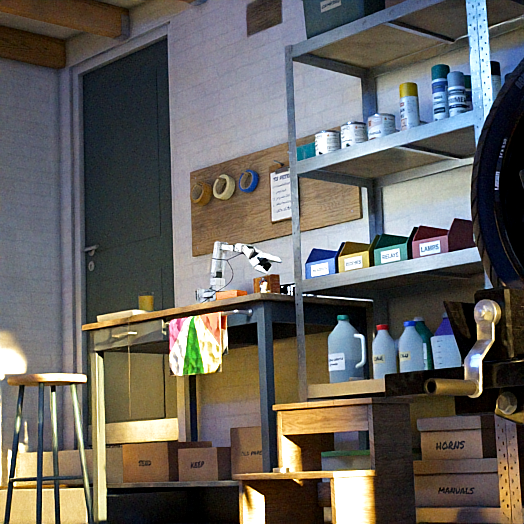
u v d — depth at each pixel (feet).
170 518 18.045
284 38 17.648
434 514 13.007
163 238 19.651
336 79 16.791
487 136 6.995
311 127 17.080
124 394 20.063
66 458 19.245
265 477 12.516
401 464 12.713
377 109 16.175
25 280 20.983
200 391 18.396
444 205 15.199
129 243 20.326
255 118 17.975
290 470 13.341
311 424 13.047
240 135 18.195
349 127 14.768
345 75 16.668
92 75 21.553
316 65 15.676
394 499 12.552
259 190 17.685
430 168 15.352
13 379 15.747
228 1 18.660
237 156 18.207
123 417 20.032
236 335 16.799
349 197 16.336
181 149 19.223
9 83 21.352
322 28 15.018
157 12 19.993
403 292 15.515
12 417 20.430
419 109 15.631
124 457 17.159
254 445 15.215
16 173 21.178
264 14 17.996
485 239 6.945
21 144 21.331
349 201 16.330
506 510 12.320
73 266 21.276
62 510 17.571
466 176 14.980
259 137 17.875
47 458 19.644
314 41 14.975
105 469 17.034
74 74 21.804
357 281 14.113
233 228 18.043
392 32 14.868
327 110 16.871
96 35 21.265
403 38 15.097
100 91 21.327
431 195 15.367
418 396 15.150
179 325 15.469
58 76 22.058
